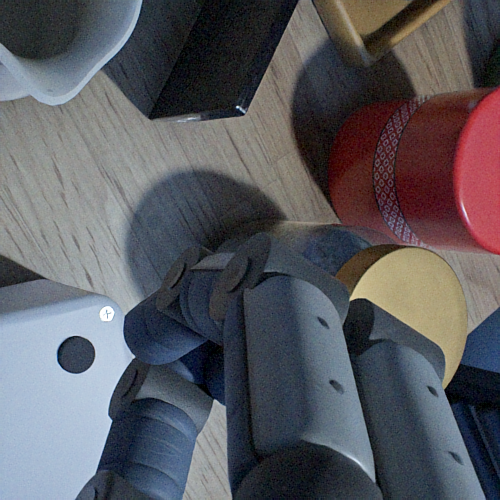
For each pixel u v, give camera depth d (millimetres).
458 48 496
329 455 101
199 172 410
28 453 308
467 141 376
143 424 184
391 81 471
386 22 458
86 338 317
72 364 312
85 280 384
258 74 334
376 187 420
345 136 444
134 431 183
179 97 375
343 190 442
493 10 509
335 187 447
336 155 446
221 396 195
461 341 360
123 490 171
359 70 458
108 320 321
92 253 384
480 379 807
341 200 447
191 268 168
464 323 360
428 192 390
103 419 323
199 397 196
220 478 433
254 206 429
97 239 385
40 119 366
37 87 268
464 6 496
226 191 420
